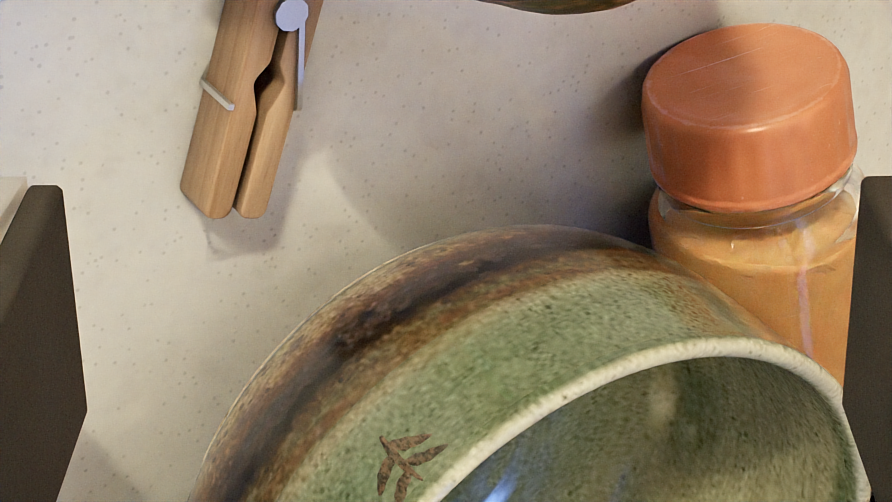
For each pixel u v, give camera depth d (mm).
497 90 362
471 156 367
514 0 267
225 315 353
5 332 99
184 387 356
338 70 340
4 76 305
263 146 326
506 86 363
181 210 336
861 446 112
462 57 354
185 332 350
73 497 355
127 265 336
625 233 401
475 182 371
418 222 368
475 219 376
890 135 432
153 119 324
